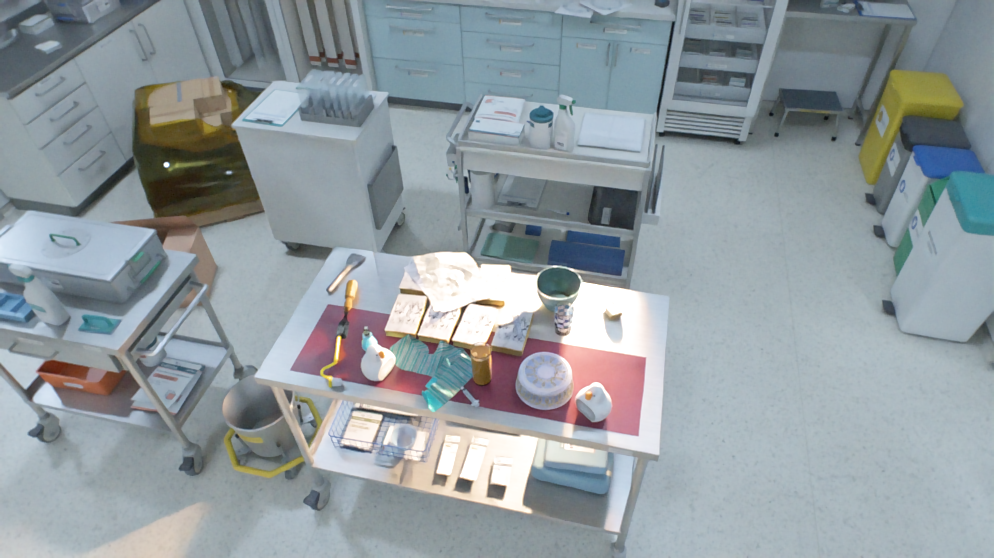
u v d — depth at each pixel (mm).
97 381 2717
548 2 4184
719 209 4072
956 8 4153
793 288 3574
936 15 4243
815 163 4406
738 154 4496
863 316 3421
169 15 4535
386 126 3455
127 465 2868
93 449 2927
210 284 3640
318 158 3221
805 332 3349
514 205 3323
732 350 3273
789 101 4546
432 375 2080
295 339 2201
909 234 3534
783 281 3614
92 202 4223
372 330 2222
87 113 3996
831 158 4445
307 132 3126
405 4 4392
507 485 2417
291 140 3179
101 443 2949
